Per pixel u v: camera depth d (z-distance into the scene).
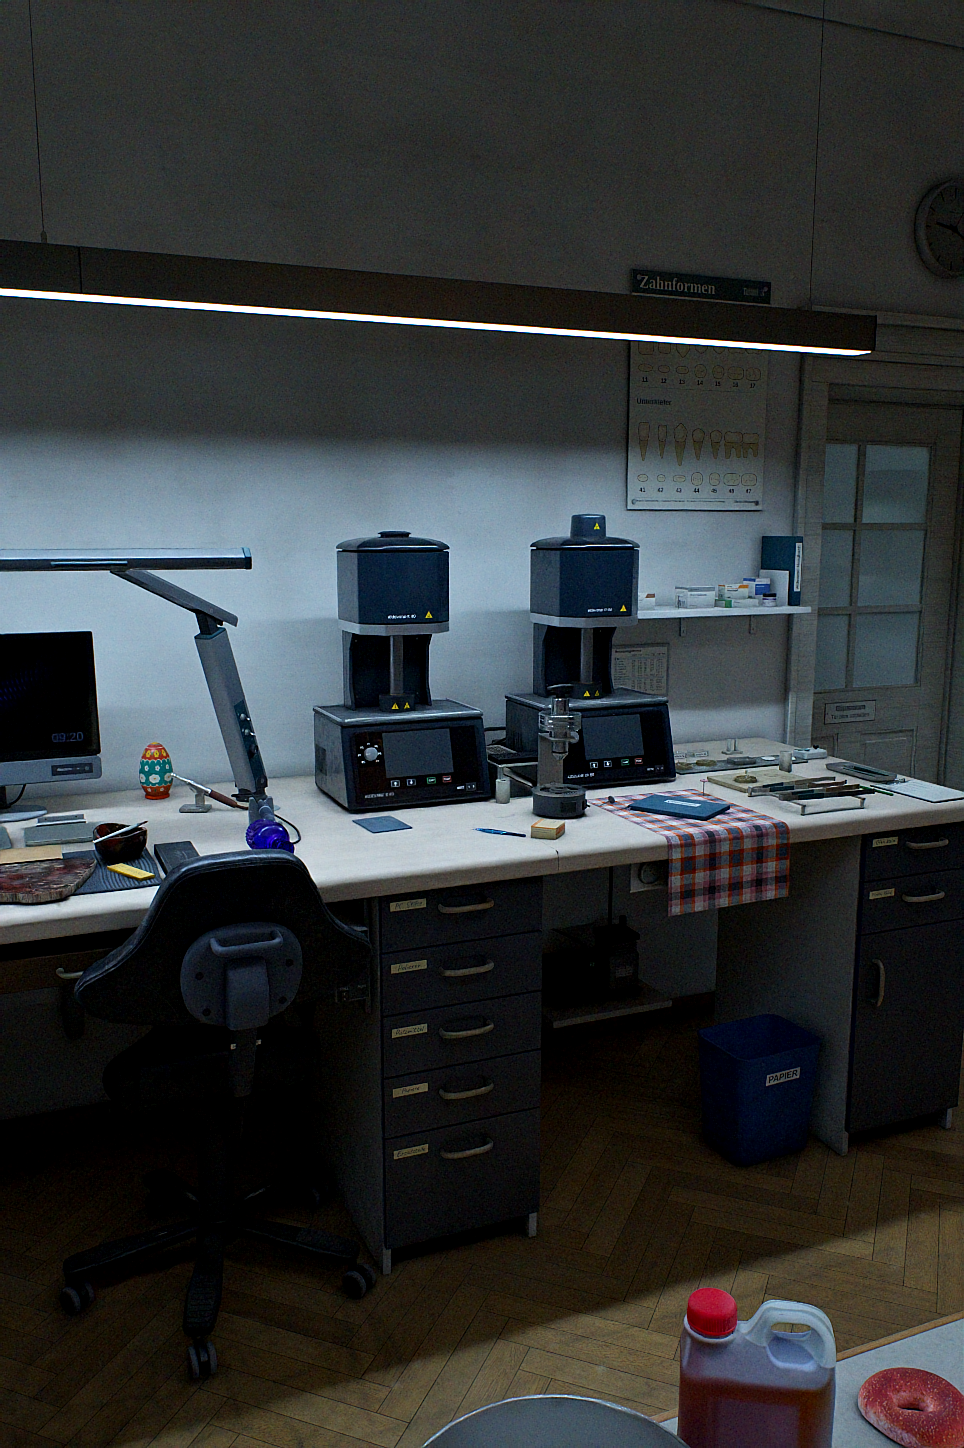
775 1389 0.942
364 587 2.927
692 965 4.025
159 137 2.949
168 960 2.129
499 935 2.591
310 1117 3.346
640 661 3.740
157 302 2.359
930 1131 3.271
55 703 2.872
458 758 3.015
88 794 3.125
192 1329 2.321
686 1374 0.956
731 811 2.938
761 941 3.398
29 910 2.187
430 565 2.945
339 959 2.299
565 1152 3.160
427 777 2.974
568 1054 3.745
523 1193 2.727
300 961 2.190
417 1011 2.545
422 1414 2.230
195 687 3.206
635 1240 2.772
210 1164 2.573
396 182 3.199
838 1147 3.145
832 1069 3.146
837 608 4.476
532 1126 2.706
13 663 2.834
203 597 3.176
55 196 2.879
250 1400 2.265
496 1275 2.643
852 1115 3.099
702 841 2.728
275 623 3.264
